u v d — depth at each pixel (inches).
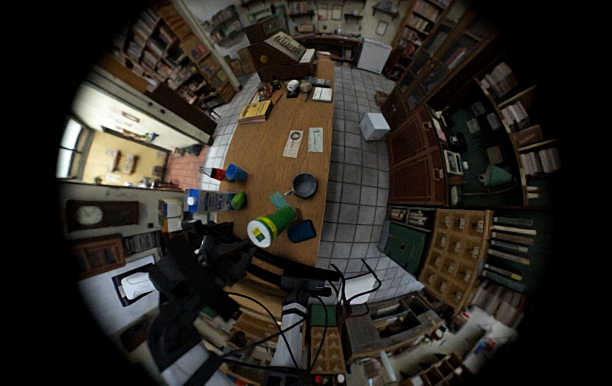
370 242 50.74
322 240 52.35
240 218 17.40
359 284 31.35
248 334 17.22
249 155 18.43
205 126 52.94
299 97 19.34
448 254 11.68
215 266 3.75
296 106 19.04
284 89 19.98
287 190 17.43
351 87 61.18
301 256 16.32
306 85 16.98
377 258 49.33
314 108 18.76
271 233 7.66
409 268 23.04
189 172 62.26
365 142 55.93
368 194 53.29
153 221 19.69
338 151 56.09
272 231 7.87
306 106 18.91
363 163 54.88
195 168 61.85
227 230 10.90
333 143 56.65
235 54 48.50
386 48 31.68
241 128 19.32
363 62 54.75
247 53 46.84
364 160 55.00
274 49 10.43
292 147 18.04
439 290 9.21
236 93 68.21
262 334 19.19
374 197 52.96
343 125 57.53
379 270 48.22
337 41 37.41
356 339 19.34
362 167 54.71
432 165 22.20
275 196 17.38
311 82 18.30
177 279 2.01
